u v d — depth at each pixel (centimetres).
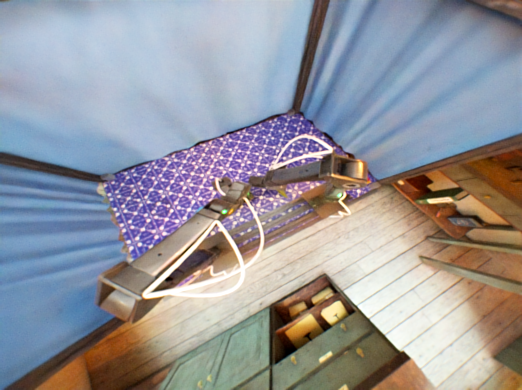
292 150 83.7
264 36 49.9
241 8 41.2
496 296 130.6
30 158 52.6
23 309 34.3
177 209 70.3
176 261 24.0
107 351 114.3
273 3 43.4
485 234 135.0
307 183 76.1
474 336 120.2
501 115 34.4
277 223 64.5
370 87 53.8
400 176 61.5
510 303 128.8
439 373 111.8
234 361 82.6
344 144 82.5
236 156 81.8
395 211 158.6
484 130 37.6
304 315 97.0
